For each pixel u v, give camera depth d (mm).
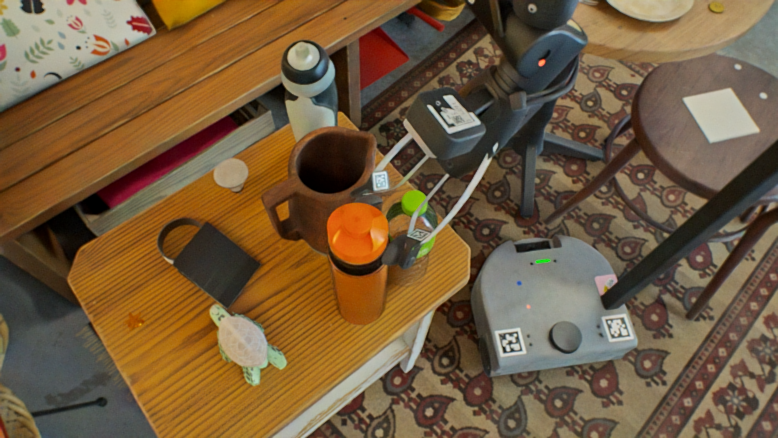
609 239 1585
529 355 1268
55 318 1448
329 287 787
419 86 1825
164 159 1443
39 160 1165
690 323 1477
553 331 1278
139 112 1228
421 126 435
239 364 724
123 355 737
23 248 1172
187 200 846
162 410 707
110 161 1168
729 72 1274
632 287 1190
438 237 827
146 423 1336
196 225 821
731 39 946
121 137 1196
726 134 1189
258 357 713
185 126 1213
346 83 1546
